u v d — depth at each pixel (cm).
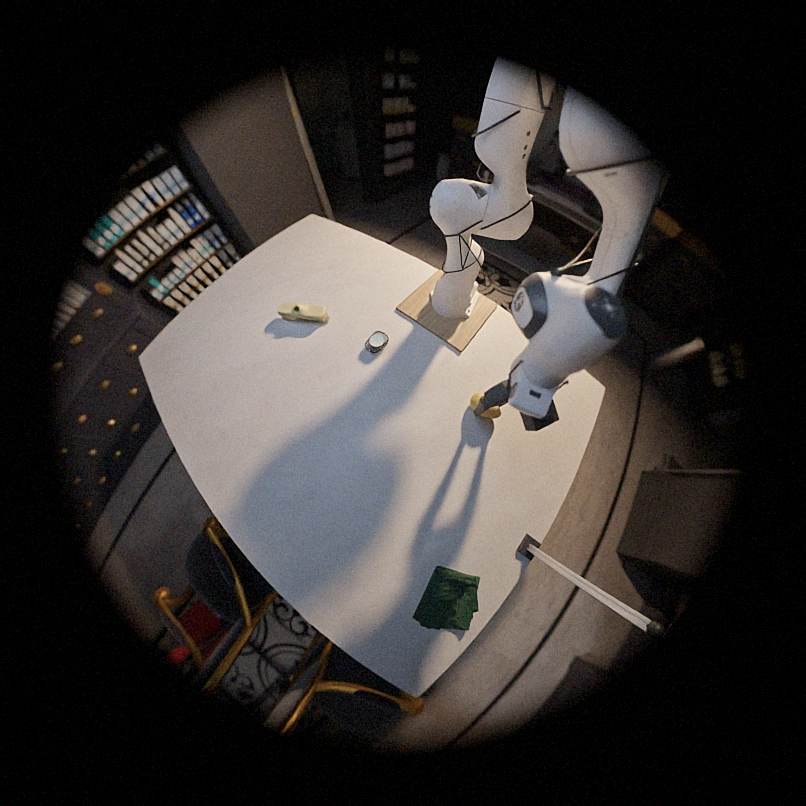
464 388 58.3
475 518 47.2
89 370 70.4
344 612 39.1
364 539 45.4
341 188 262.9
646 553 87.7
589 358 18.5
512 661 87.1
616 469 129.9
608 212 15.6
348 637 36.8
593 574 104.7
